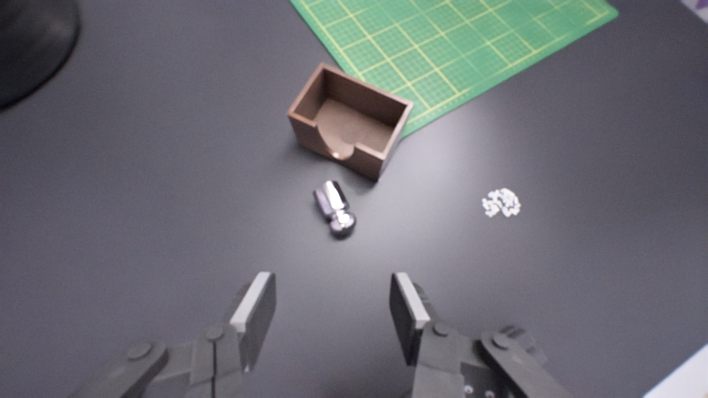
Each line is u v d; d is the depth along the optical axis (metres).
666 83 0.365
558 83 0.357
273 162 0.302
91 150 0.297
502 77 0.353
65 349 0.237
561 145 0.326
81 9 0.361
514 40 0.375
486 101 0.342
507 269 0.276
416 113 0.329
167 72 0.335
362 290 0.263
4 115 0.306
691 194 0.313
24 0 0.275
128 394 0.062
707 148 0.334
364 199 0.293
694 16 0.411
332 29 0.367
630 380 0.249
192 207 0.282
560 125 0.336
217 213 0.281
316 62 0.350
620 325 0.263
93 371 0.232
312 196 0.292
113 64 0.335
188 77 0.334
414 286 0.121
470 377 0.081
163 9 0.368
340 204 0.258
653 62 0.377
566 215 0.298
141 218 0.276
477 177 0.308
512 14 0.391
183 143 0.305
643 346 0.258
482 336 0.085
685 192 0.313
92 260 0.261
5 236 0.265
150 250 0.266
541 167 0.316
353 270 0.269
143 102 0.320
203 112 0.319
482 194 0.301
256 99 0.328
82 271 0.258
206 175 0.294
